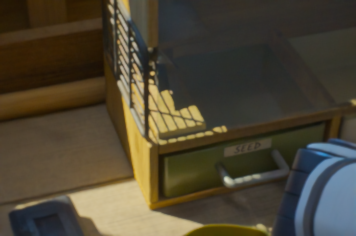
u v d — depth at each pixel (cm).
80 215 81.9
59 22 98.3
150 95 81.9
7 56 93.8
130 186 85.2
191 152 79.6
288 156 84.3
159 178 82.5
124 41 88.8
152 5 67.7
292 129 90.8
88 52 97.1
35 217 77.3
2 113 91.3
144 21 69.4
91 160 88.2
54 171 86.7
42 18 97.2
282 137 82.3
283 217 48.9
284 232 48.2
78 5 103.0
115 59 82.8
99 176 86.3
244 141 81.1
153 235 80.0
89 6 103.6
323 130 83.8
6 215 81.7
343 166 43.2
